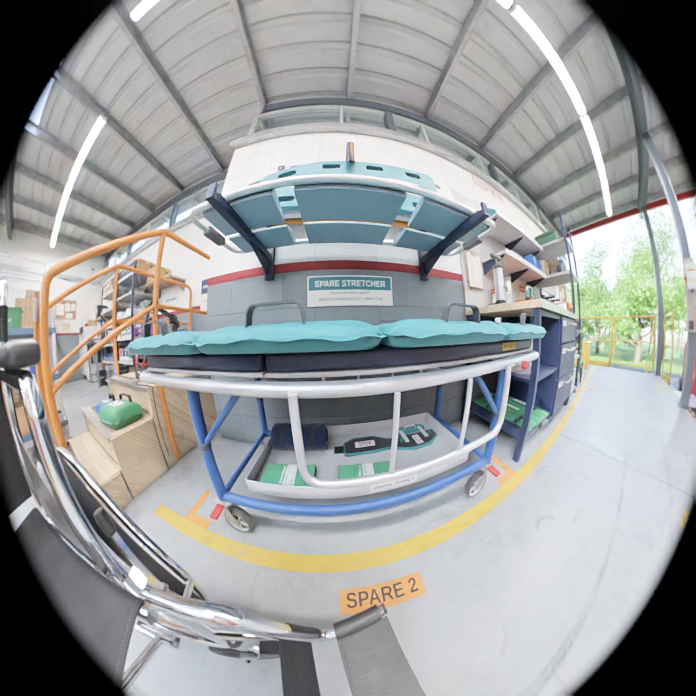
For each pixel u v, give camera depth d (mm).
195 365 288
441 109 805
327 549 348
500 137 767
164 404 505
